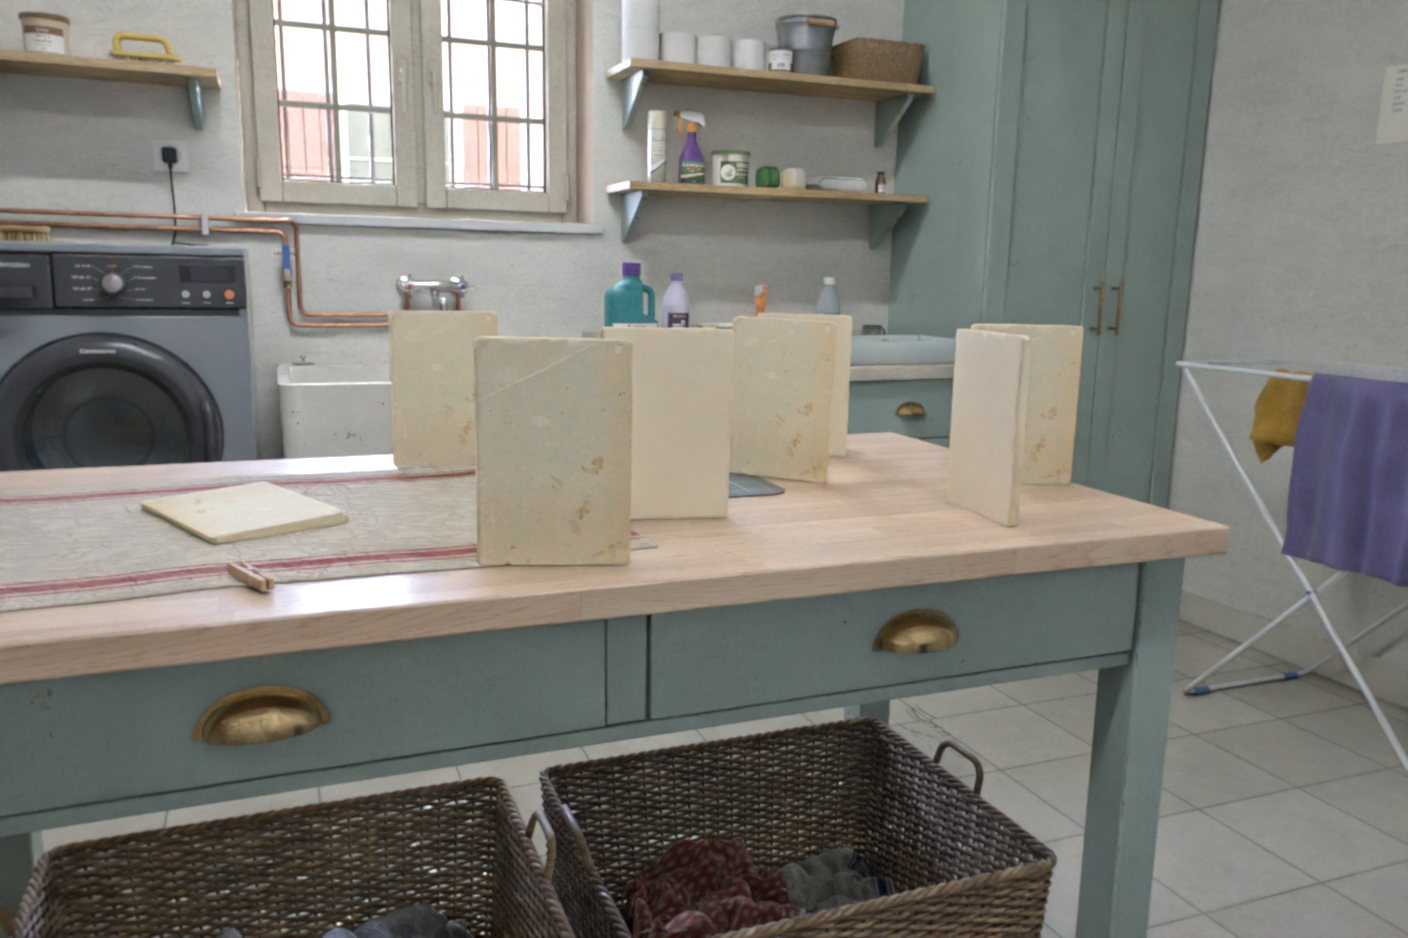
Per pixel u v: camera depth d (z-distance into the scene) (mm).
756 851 1778
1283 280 3234
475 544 1058
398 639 874
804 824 1694
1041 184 3269
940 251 3466
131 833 1331
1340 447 2476
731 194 3281
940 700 2925
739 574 982
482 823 1498
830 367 1379
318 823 1414
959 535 1136
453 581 937
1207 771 2541
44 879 1264
